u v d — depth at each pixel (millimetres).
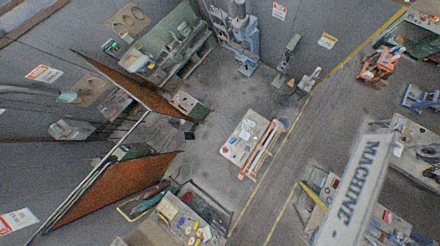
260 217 3042
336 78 4036
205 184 3229
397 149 2675
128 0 2427
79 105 2642
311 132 3582
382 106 3789
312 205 2955
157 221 2283
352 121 3667
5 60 1748
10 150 1972
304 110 3753
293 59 3188
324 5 1842
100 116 3090
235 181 3248
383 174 558
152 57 2921
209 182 3241
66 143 2627
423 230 2979
